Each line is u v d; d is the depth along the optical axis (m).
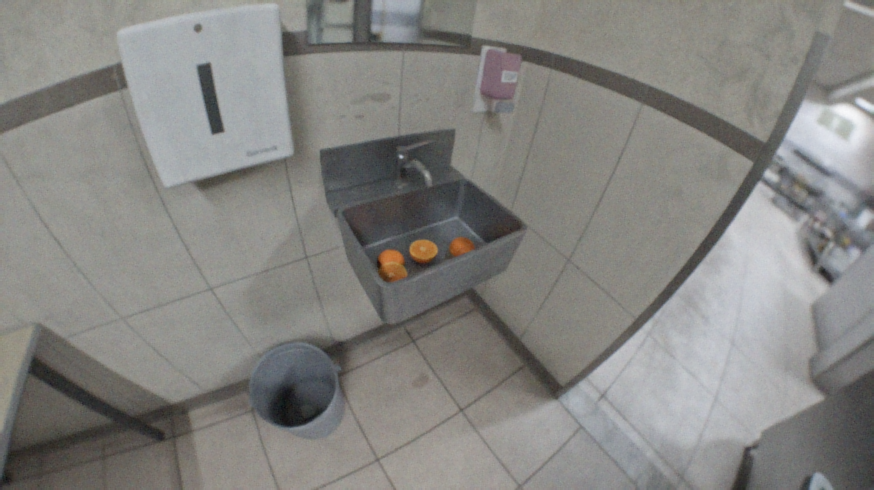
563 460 0.905
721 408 1.008
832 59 2.022
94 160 0.327
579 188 0.810
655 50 0.496
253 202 0.606
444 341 1.331
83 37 0.217
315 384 1.073
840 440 0.330
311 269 0.833
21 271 0.272
